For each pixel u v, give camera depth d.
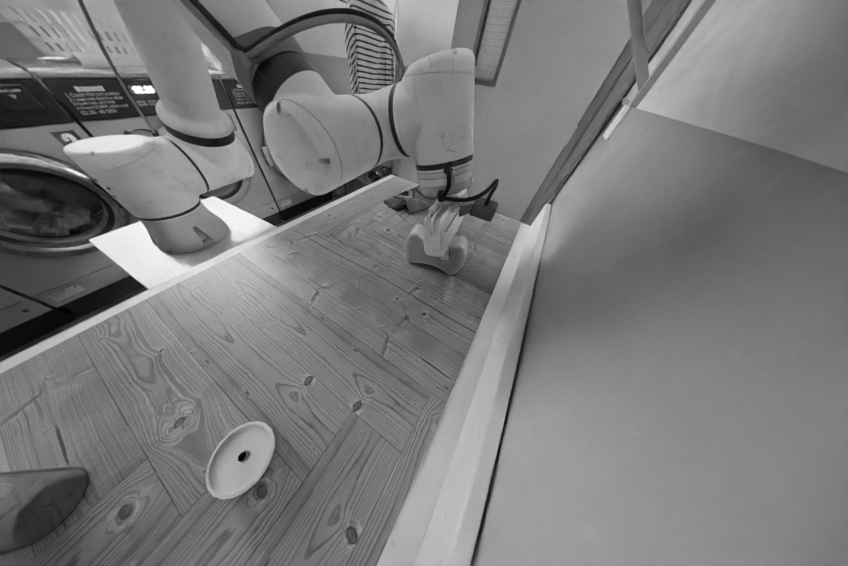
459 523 0.164
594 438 0.117
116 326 0.324
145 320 0.336
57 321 1.082
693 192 0.139
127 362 0.291
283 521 0.208
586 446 0.119
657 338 0.112
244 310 0.366
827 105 0.088
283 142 0.217
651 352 0.112
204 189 0.604
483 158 1.443
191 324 0.339
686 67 0.241
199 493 0.215
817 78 0.097
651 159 0.214
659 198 0.170
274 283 0.414
